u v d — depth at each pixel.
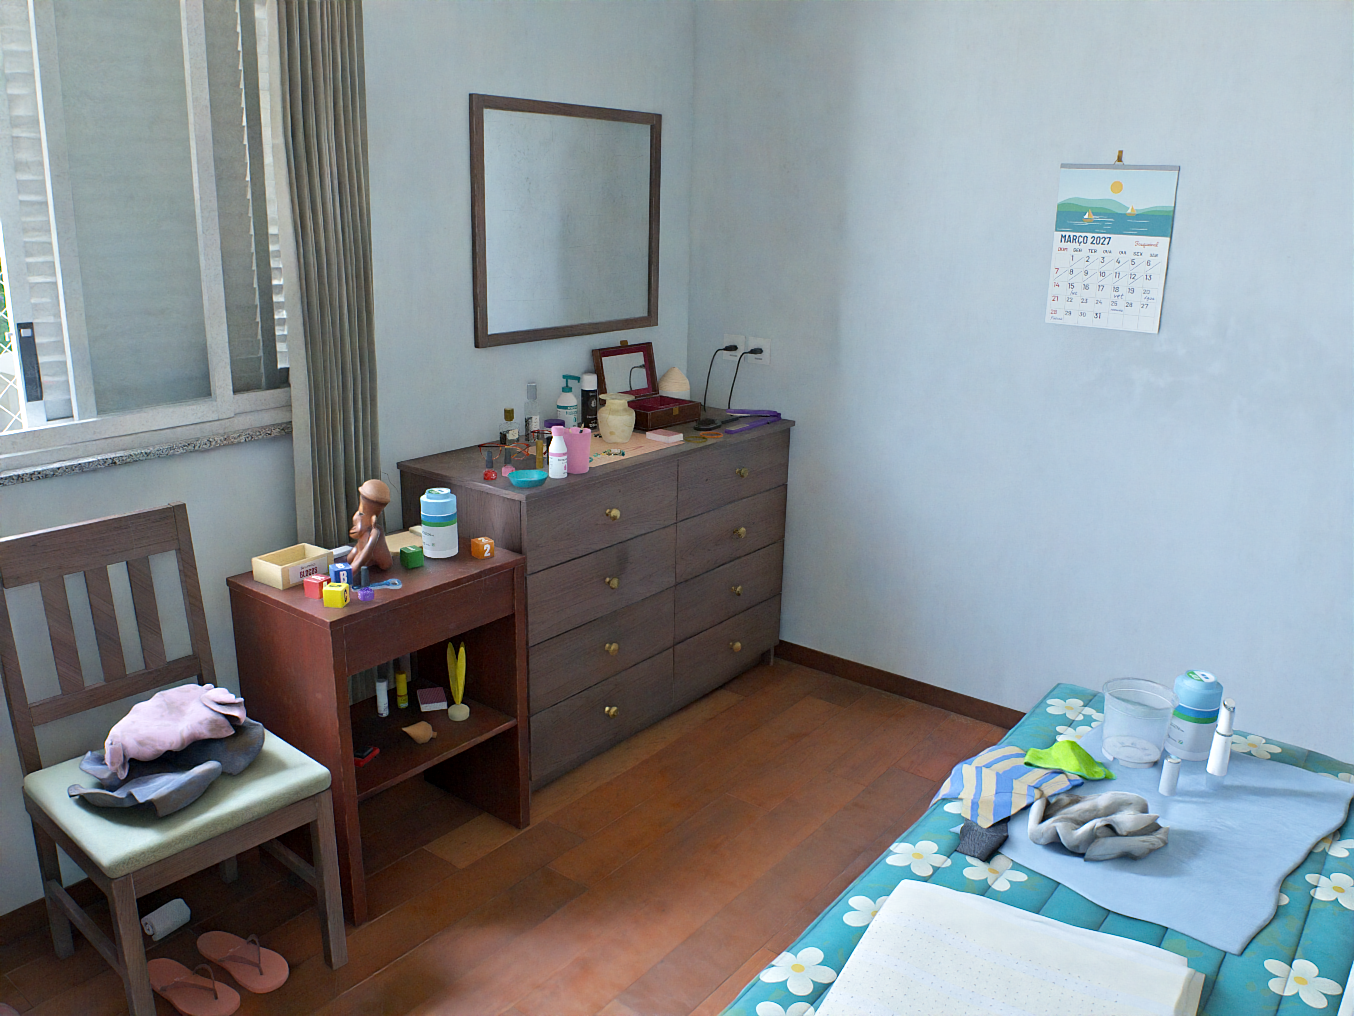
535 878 2.495
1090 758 1.870
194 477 2.355
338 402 2.511
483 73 2.773
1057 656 3.114
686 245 3.587
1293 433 2.606
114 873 1.756
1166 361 2.757
